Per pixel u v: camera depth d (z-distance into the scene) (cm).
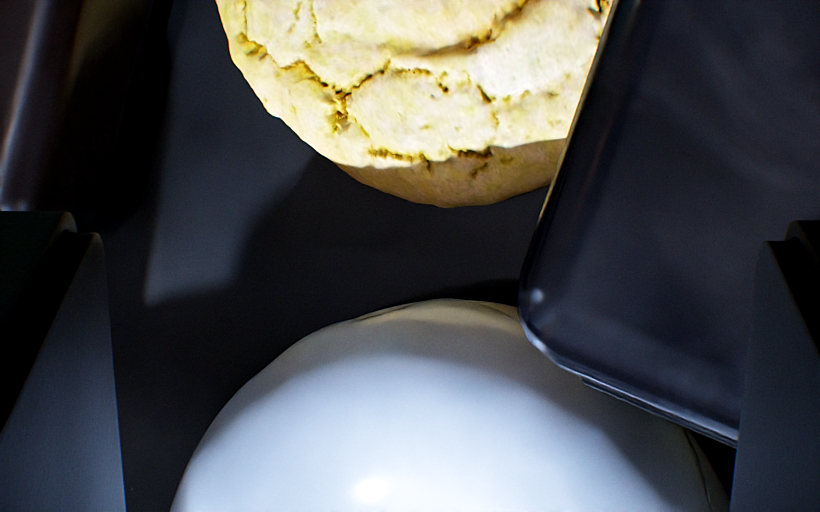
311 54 24.7
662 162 17.3
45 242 9.7
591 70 18.1
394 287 25.6
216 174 26.9
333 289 26.1
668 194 17.3
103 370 10.5
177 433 27.2
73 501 9.6
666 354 17.3
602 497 21.0
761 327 10.2
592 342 17.7
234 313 26.8
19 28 24.3
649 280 17.3
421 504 22.4
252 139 26.7
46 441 8.9
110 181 26.5
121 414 27.6
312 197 26.2
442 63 23.6
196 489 23.5
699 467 21.6
